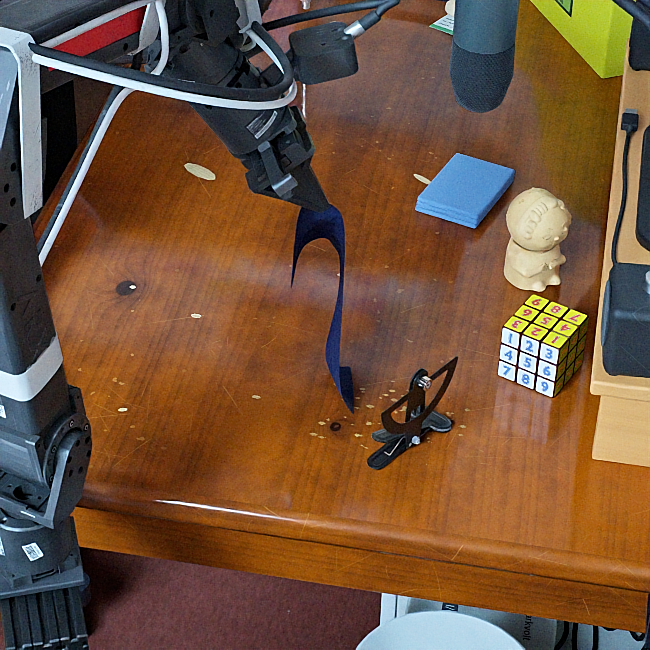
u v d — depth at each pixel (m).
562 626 2.138
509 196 1.705
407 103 1.843
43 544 1.228
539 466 1.395
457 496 1.366
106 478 1.377
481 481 1.380
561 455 1.406
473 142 1.783
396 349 1.512
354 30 1.277
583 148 1.777
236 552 1.450
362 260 1.616
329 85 1.871
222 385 1.470
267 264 1.609
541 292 1.580
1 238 1.051
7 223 1.021
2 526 1.216
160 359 1.496
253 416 1.438
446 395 1.463
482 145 1.779
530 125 1.811
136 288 1.577
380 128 1.802
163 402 1.451
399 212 1.680
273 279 1.590
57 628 1.225
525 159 1.759
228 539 1.442
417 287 1.584
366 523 1.342
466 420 1.438
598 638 2.124
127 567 2.308
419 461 1.397
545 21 1.993
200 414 1.439
